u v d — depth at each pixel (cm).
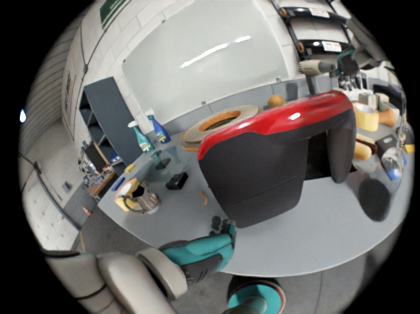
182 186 33.2
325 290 21.7
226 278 66.0
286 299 33.7
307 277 40.4
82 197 253.7
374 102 15.0
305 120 8.1
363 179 11.0
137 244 119.0
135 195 28.7
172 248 6.8
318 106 7.4
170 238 20.4
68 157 219.8
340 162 11.3
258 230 16.2
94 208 281.7
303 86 50.7
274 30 35.8
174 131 94.2
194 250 7.2
